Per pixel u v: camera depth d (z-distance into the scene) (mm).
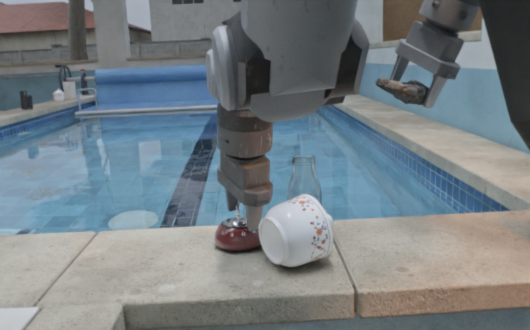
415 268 718
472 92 1853
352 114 2843
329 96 424
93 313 620
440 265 724
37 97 6626
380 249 793
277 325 695
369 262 745
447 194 1512
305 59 358
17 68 6533
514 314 707
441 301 669
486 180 1216
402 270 713
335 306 665
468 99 1891
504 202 1120
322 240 709
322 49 354
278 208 720
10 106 6637
